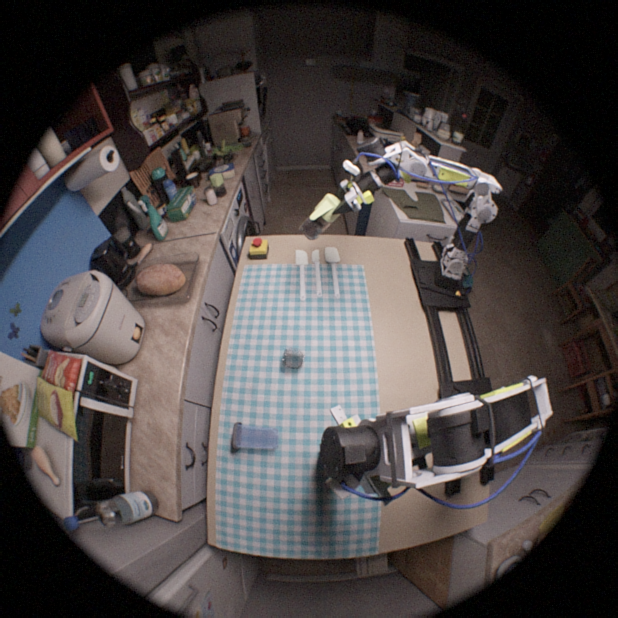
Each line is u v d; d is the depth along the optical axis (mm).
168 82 668
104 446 415
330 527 462
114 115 512
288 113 2185
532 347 1589
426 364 690
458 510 442
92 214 663
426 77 1834
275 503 502
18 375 263
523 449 145
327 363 703
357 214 1693
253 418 624
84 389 387
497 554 309
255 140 1655
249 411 634
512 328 1703
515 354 1572
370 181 505
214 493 508
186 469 600
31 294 393
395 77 1582
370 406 635
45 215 400
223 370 696
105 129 393
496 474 1014
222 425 612
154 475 499
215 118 1350
